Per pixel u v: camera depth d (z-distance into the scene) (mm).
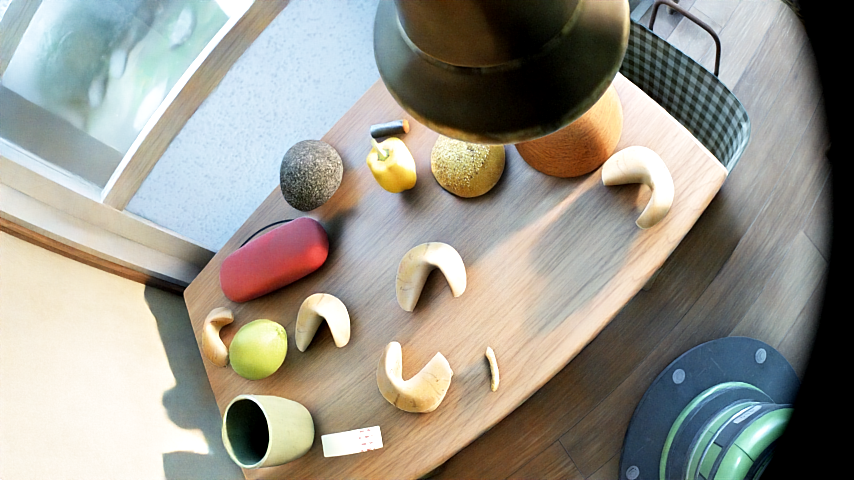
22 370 337
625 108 343
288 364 455
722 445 327
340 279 457
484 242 384
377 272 436
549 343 320
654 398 569
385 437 368
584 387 690
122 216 591
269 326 435
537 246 355
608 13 68
